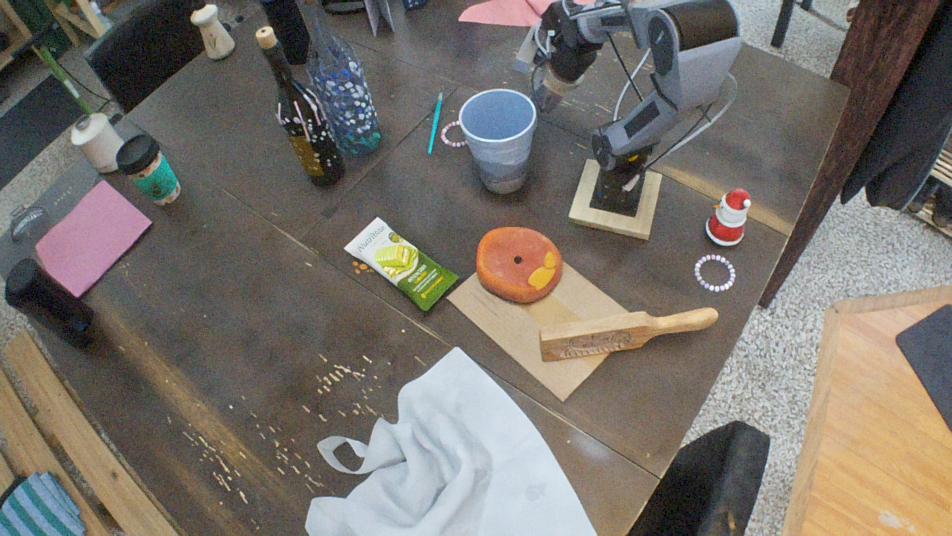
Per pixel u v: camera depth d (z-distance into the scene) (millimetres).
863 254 1856
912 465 1452
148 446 790
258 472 759
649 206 917
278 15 1111
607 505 698
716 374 774
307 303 899
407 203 987
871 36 941
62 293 848
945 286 1746
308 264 939
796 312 1772
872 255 1850
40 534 945
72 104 2827
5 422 1139
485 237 880
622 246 900
